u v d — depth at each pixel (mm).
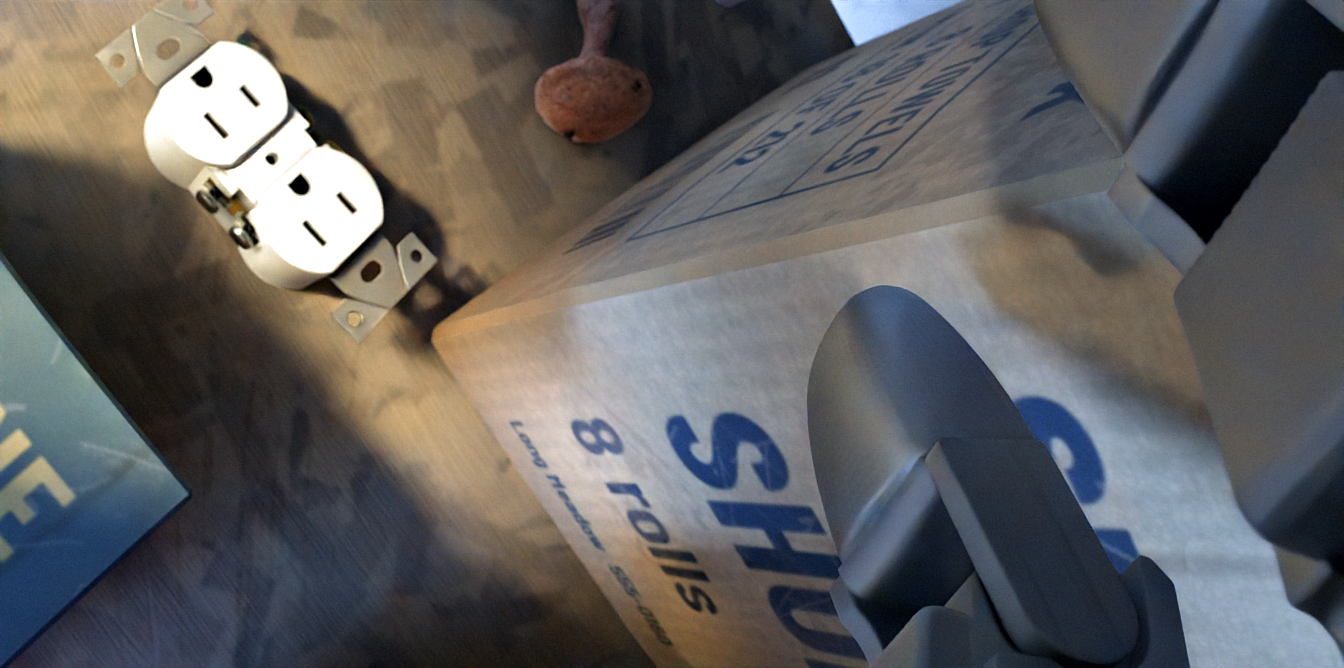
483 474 340
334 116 325
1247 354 59
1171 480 162
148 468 194
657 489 282
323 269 287
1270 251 60
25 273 268
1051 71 198
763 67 426
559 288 272
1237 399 59
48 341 185
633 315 243
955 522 103
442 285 340
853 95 282
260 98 281
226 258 302
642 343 247
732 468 250
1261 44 75
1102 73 87
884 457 112
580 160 374
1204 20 78
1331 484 51
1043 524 102
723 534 271
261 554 298
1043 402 172
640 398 262
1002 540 99
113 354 280
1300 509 52
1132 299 149
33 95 273
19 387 181
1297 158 60
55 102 277
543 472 329
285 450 306
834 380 125
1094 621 94
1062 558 99
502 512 343
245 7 312
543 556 349
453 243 344
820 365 131
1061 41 94
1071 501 106
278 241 281
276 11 317
